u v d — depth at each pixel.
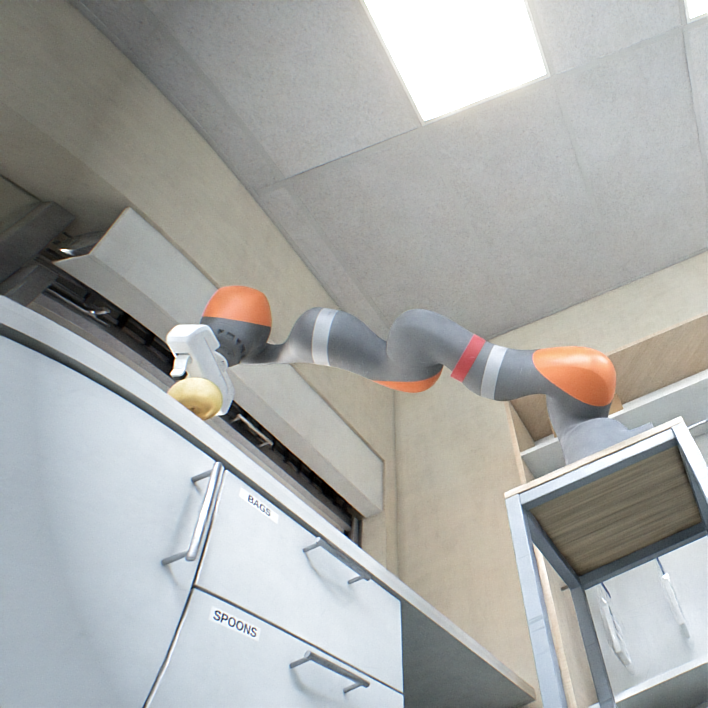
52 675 0.581
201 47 2.084
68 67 1.803
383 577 1.171
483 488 2.535
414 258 2.802
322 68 2.201
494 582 2.217
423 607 1.293
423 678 1.480
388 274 2.814
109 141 1.760
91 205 1.695
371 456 2.562
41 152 1.614
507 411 2.343
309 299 2.545
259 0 2.045
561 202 2.846
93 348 0.727
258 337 1.321
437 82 2.343
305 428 2.114
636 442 1.078
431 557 2.361
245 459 0.897
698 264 3.239
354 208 2.565
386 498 2.506
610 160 2.786
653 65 2.566
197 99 2.164
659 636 1.923
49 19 1.867
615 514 1.213
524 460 2.190
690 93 2.698
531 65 2.410
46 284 1.494
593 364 1.377
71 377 0.696
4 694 0.559
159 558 0.694
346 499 2.341
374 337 1.412
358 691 0.951
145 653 0.644
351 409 2.519
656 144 2.807
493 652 2.035
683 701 1.691
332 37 2.151
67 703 0.584
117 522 0.667
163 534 0.710
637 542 1.315
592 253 3.086
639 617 1.980
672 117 2.745
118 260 1.577
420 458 2.748
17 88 1.616
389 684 1.048
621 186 2.890
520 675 1.959
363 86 2.277
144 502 0.705
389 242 2.713
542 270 3.059
